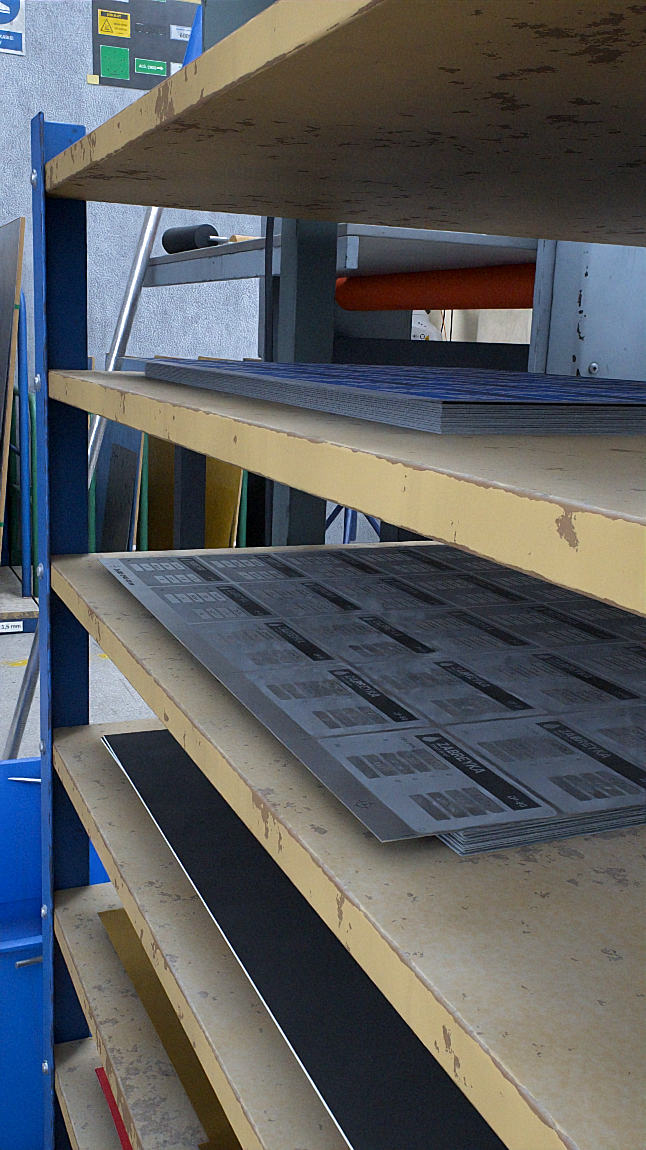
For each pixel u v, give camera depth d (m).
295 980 0.486
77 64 3.331
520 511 0.237
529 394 0.418
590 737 0.448
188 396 0.522
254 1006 0.498
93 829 0.679
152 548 3.449
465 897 0.332
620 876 0.350
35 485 3.064
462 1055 0.271
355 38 0.321
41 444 0.767
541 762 0.419
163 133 0.489
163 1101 0.631
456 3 0.285
